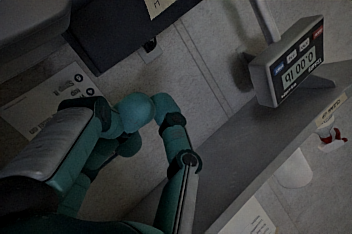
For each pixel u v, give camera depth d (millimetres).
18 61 558
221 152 701
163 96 170
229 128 790
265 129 668
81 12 231
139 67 693
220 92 822
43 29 139
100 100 110
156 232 76
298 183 756
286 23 899
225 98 834
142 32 285
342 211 1191
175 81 746
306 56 588
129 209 740
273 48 558
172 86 744
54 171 75
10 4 128
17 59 557
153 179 760
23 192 66
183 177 130
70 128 89
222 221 514
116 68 667
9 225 60
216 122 832
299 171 738
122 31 268
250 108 819
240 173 579
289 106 694
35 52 568
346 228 1212
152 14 276
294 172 738
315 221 1126
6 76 554
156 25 291
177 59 739
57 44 583
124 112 133
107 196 706
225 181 587
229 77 829
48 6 134
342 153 1141
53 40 579
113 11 249
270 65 523
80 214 681
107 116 115
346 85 629
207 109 810
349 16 1016
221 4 777
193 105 785
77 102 107
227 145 713
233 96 847
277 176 783
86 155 94
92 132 99
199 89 786
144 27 282
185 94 767
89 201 686
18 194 66
